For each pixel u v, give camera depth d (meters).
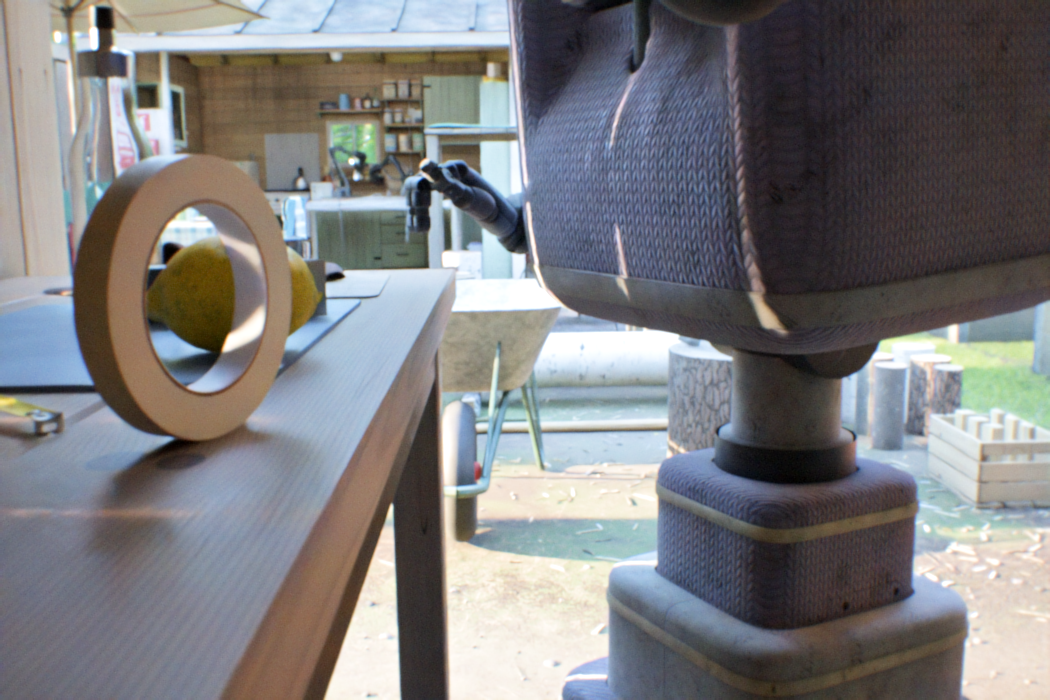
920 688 0.911
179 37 8.258
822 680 0.850
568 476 3.449
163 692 0.216
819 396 0.919
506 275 9.108
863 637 0.873
